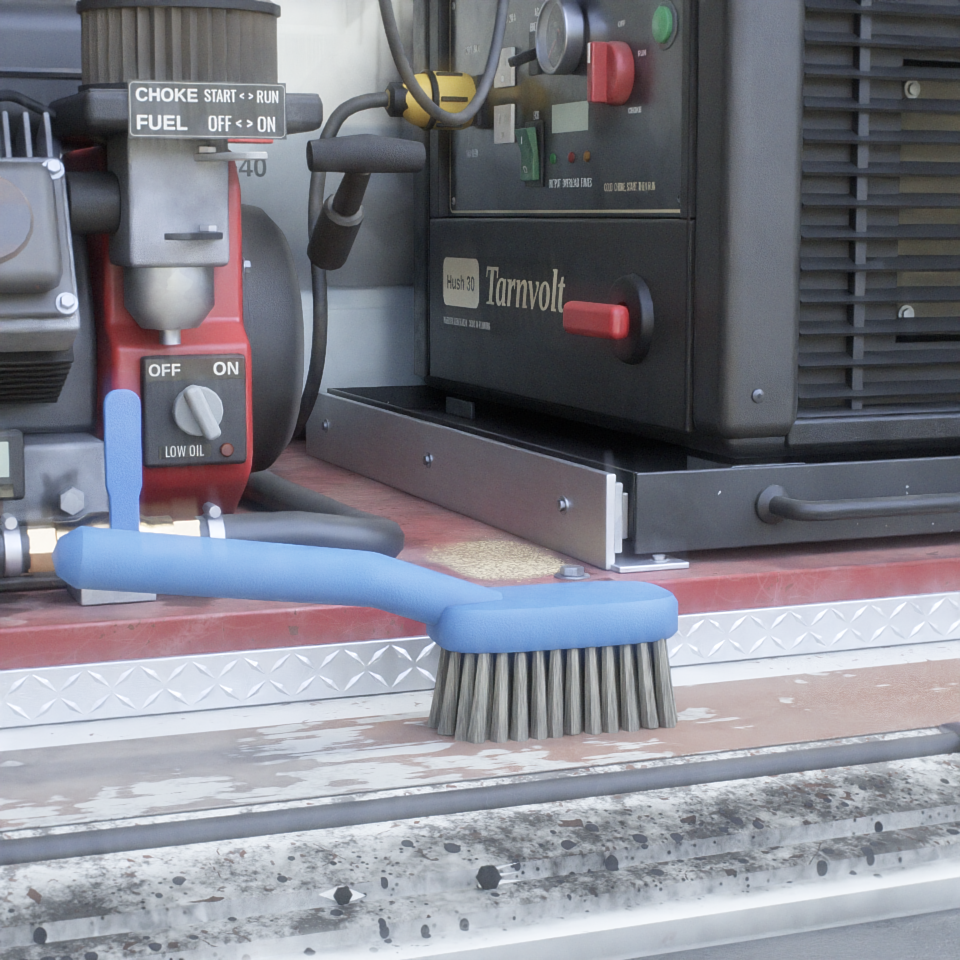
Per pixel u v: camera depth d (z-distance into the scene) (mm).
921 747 945
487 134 1514
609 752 925
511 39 1461
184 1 1029
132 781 876
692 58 1185
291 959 758
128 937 752
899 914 857
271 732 960
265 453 1203
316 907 785
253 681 1012
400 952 768
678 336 1217
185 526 1042
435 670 1049
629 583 999
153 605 1026
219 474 1127
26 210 983
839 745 935
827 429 1197
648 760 916
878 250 1215
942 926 842
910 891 853
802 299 1186
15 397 1082
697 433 1213
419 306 1652
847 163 1197
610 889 814
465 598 946
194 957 748
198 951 749
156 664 992
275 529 1057
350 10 1723
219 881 784
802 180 1189
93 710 982
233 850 809
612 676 958
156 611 1010
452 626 937
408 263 1772
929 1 1207
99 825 818
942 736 954
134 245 1044
